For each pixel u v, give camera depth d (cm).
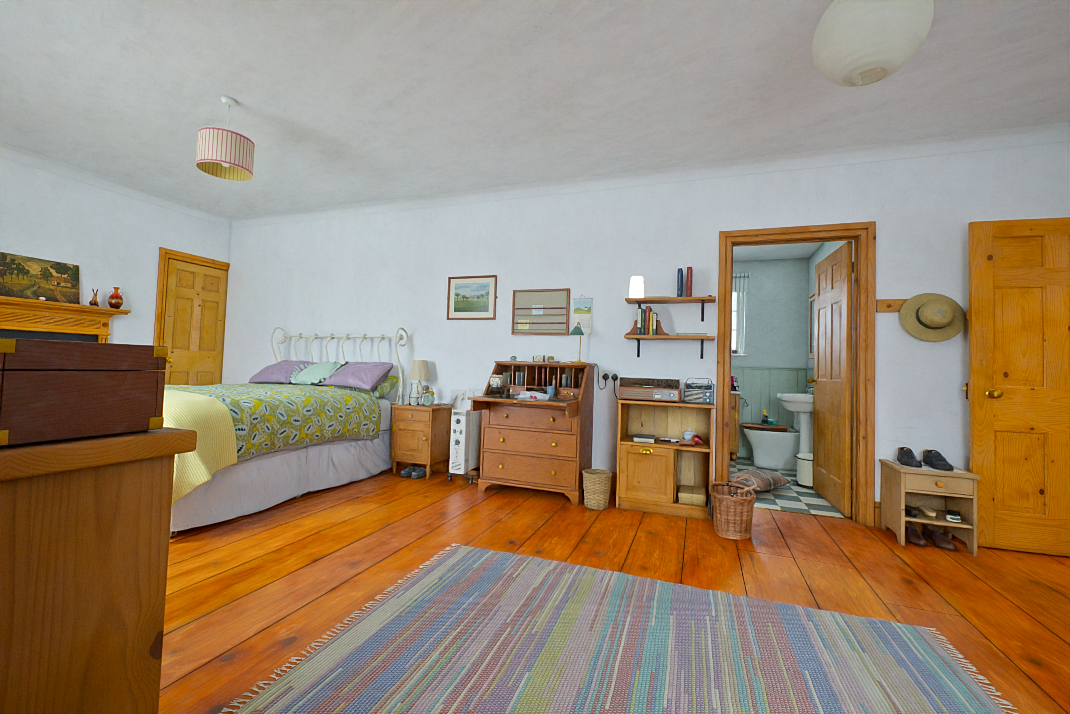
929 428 308.5
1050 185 293.1
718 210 361.5
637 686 146.3
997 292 285.8
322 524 282.6
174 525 250.7
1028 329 280.2
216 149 277.0
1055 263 277.9
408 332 456.2
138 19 225.4
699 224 365.9
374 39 233.7
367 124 317.7
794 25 214.8
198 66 260.4
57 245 403.1
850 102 273.2
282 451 319.3
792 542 279.5
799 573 235.8
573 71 253.5
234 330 540.6
